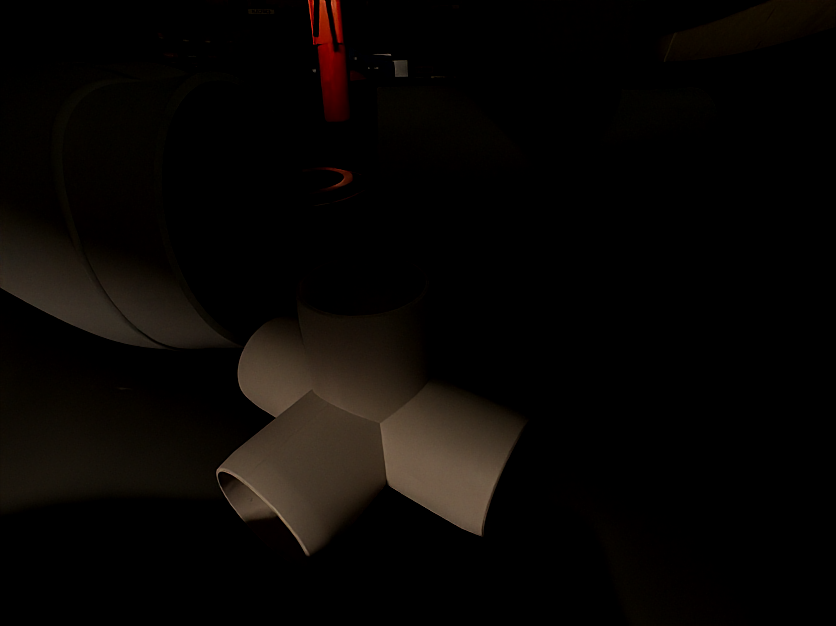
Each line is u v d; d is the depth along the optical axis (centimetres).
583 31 14.2
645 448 14.9
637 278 25.5
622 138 16.8
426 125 16.6
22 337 21.2
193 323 14.3
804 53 38.7
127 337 15.8
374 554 12.0
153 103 12.7
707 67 48.5
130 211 12.3
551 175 17.0
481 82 16.4
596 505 13.1
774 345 19.8
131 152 12.2
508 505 13.3
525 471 14.3
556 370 18.6
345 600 10.9
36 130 13.0
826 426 15.8
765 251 25.6
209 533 12.5
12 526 13.2
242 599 10.9
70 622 11.0
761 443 15.0
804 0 43.7
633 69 66.7
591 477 14.0
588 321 21.7
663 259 27.7
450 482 10.8
